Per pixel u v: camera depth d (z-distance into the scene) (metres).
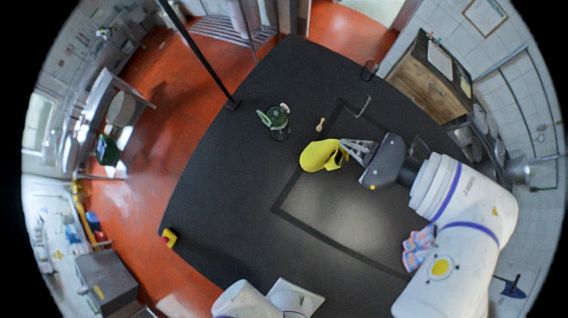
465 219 0.110
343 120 0.640
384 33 1.686
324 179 0.616
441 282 0.085
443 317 0.057
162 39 1.722
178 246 0.585
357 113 0.643
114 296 0.717
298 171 0.619
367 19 1.717
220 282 0.571
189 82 1.589
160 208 1.439
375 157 0.249
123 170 1.482
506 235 0.064
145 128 1.536
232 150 0.628
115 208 1.426
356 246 0.590
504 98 0.432
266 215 0.603
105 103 0.853
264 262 0.584
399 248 0.585
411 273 0.570
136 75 1.646
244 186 0.614
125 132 1.303
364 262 0.582
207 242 0.590
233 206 0.606
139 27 1.397
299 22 1.425
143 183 1.466
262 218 0.602
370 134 0.634
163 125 1.535
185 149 1.504
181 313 1.292
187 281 1.356
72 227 0.711
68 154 0.488
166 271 1.360
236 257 0.585
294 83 0.657
